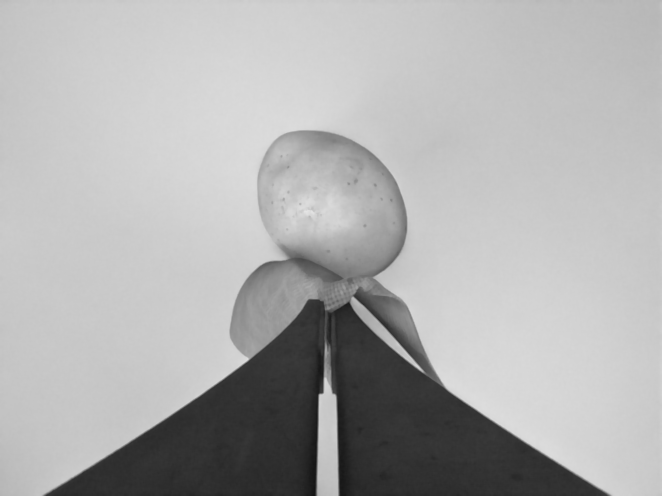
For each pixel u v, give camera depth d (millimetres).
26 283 299
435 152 310
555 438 269
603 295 286
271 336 222
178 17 339
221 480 70
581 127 310
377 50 328
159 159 315
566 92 316
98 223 306
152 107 324
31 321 294
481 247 295
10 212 310
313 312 133
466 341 283
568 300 286
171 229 304
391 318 150
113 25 339
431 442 78
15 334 292
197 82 327
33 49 337
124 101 325
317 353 113
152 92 326
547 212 298
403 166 308
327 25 333
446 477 71
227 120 320
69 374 286
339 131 315
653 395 272
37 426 280
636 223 295
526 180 303
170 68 330
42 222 308
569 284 288
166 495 67
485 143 310
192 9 340
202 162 313
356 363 105
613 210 297
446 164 308
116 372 285
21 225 308
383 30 331
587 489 68
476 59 324
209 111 321
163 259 300
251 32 334
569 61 321
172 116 322
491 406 274
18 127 324
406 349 173
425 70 323
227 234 302
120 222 306
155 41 335
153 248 302
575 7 330
